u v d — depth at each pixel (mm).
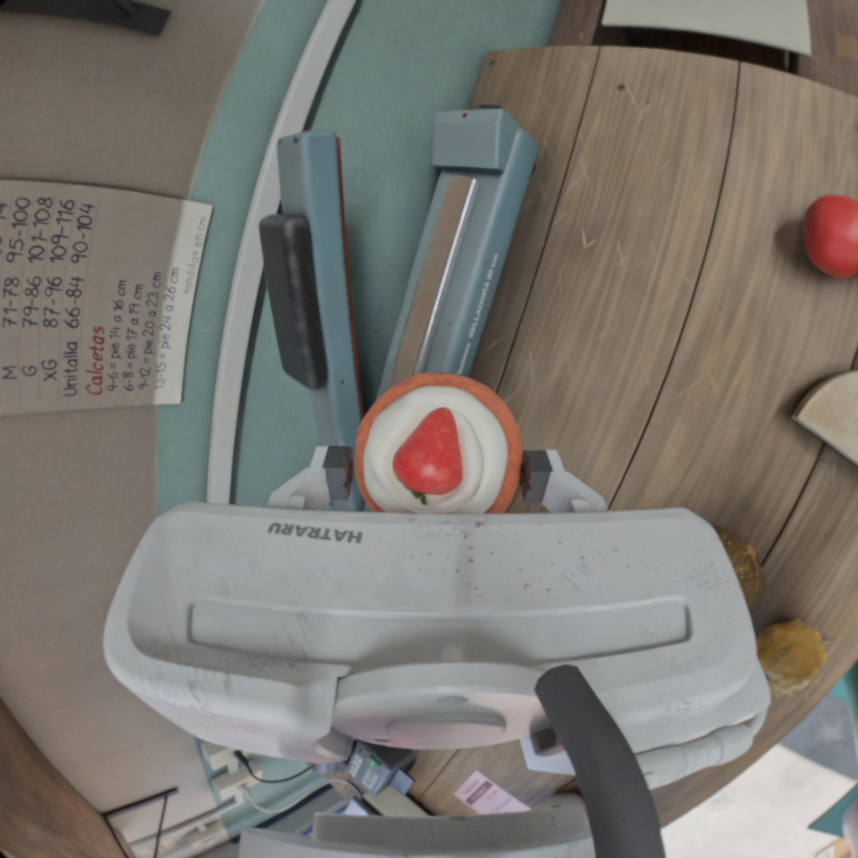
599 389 349
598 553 119
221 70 215
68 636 292
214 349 333
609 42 375
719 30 239
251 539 119
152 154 216
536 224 370
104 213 209
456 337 380
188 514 124
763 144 222
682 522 128
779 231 232
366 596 106
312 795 1036
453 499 156
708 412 291
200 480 373
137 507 327
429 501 159
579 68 310
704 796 270
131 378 280
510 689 76
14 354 195
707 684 80
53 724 283
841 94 154
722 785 259
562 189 348
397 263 449
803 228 202
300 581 108
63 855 127
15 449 217
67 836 168
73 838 178
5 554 224
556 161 346
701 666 84
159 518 121
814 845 531
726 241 263
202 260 289
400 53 311
